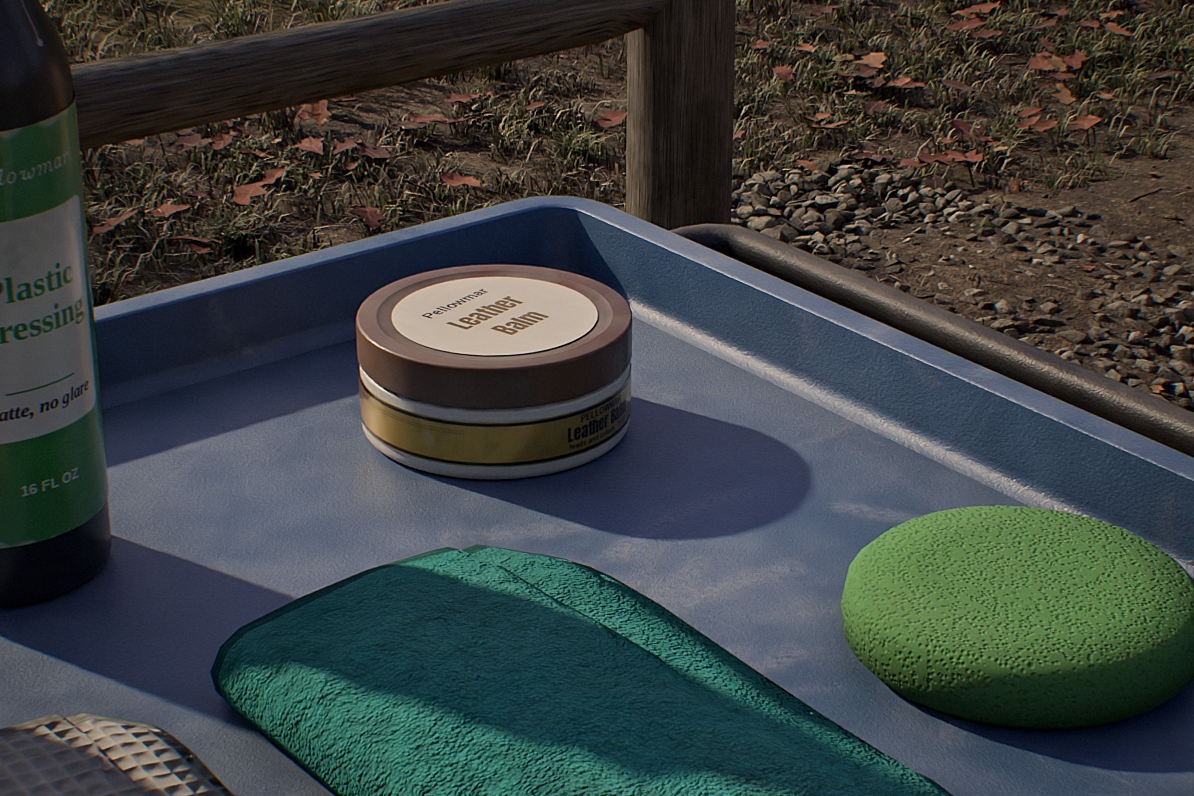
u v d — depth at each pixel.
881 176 3.612
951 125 3.811
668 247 0.904
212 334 0.868
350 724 0.615
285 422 0.834
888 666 0.668
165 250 3.366
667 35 2.878
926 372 0.810
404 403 0.791
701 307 0.897
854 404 0.841
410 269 0.914
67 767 0.611
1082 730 0.658
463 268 0.854
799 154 3.803
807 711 0.640
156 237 3.428
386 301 0.826
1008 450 0.789
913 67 4.155
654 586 0.730
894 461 0.808
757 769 0.587
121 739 0.630
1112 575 0.692
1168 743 0.652
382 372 0.793
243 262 3.278
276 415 0.839
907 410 0.822
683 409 0.845
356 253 0.897
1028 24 4.375
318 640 0.651
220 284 0.867
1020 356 0.836
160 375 0.859
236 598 0.722
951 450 0.809
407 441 0.795
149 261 3.372
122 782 0.607
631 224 0.925
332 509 0.775
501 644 0.645
